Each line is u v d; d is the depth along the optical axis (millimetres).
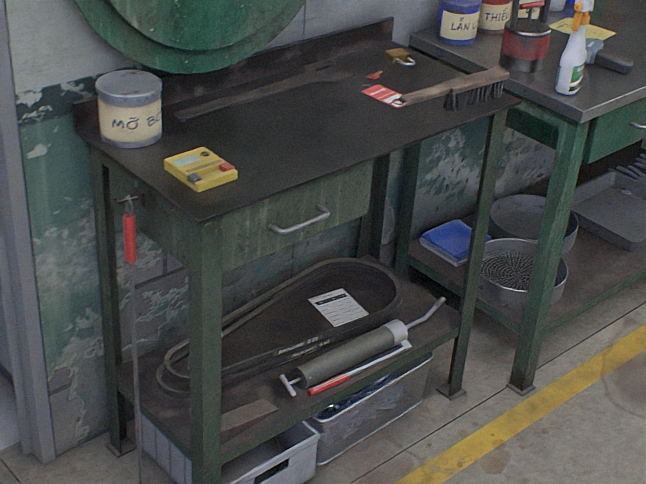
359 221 2885
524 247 2979
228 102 2203
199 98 2236
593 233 3136
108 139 2028
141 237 2368
